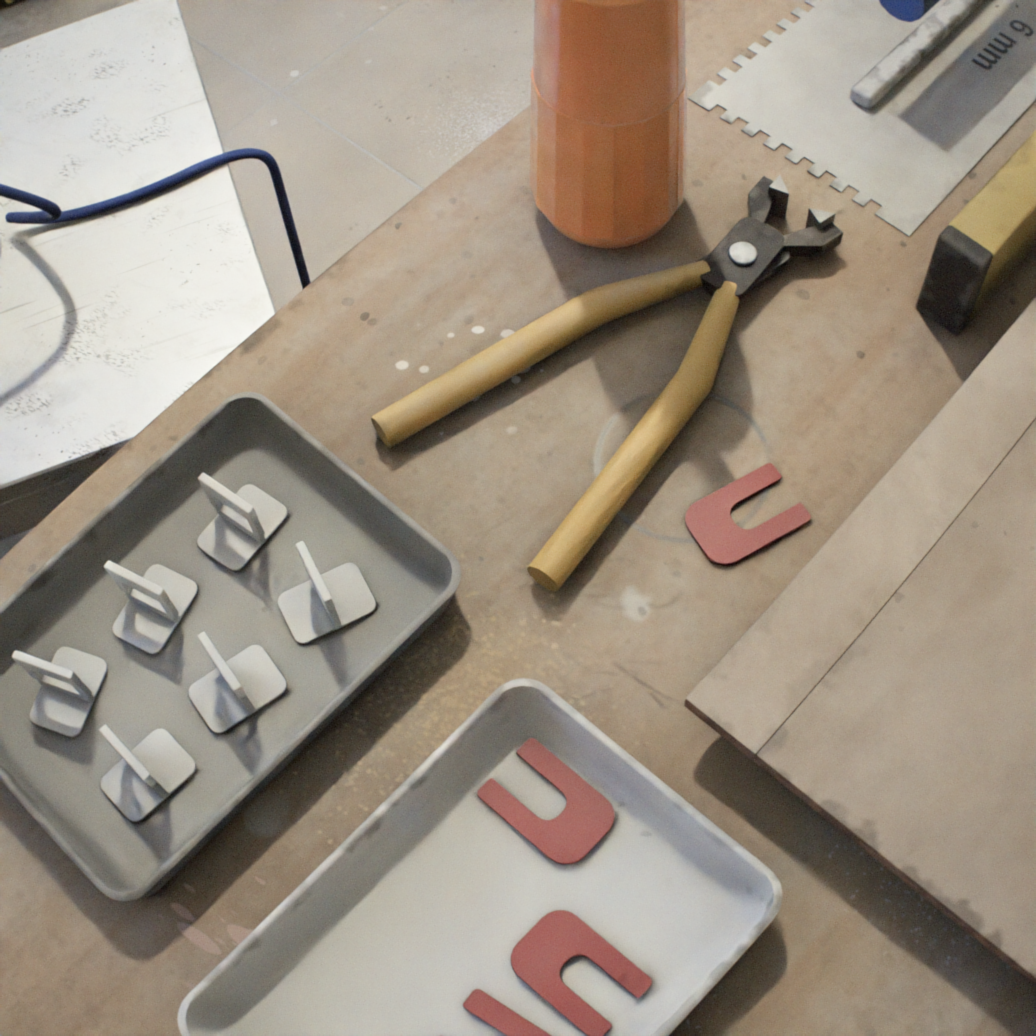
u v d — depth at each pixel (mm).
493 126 1655
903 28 632
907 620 466
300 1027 436
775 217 580
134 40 841
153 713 489
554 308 563
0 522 726
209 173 783
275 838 470
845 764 445
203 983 426
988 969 437
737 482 521
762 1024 434
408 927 451
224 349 727
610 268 571
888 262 568
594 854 460
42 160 798
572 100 496
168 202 775
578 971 442
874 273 566
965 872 426
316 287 573
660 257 573
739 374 546
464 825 467
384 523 510
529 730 480
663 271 553
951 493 487
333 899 453
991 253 509
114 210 775
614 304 546
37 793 470
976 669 457
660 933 447
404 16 1754
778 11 639
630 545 514
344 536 517
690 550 513
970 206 519
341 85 1700
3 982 447
